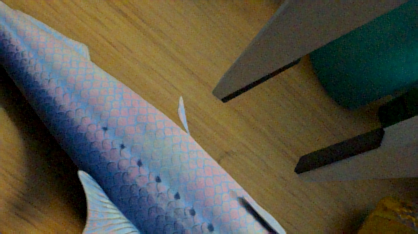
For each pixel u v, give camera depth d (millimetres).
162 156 214
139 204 204
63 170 215
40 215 199
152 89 274
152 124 220
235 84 163
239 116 318
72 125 205
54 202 205
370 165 161
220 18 352
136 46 280
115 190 203
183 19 322
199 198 214
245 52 153
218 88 168
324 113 396
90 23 264
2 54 207
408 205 343
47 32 229
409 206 342
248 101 332
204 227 210
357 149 161
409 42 374
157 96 274
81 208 213
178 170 214
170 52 298
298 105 374
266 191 303
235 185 229
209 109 300
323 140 377
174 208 208
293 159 338
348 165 165
